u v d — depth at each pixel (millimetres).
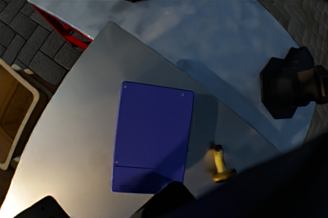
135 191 166
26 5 589
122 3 337
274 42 428
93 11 324
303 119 459
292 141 447
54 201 95
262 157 250
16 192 171
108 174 201
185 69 369
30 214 83
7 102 389
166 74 215
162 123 172
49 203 93
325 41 1062
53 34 636
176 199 96
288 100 369
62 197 187
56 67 644
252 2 413
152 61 211
